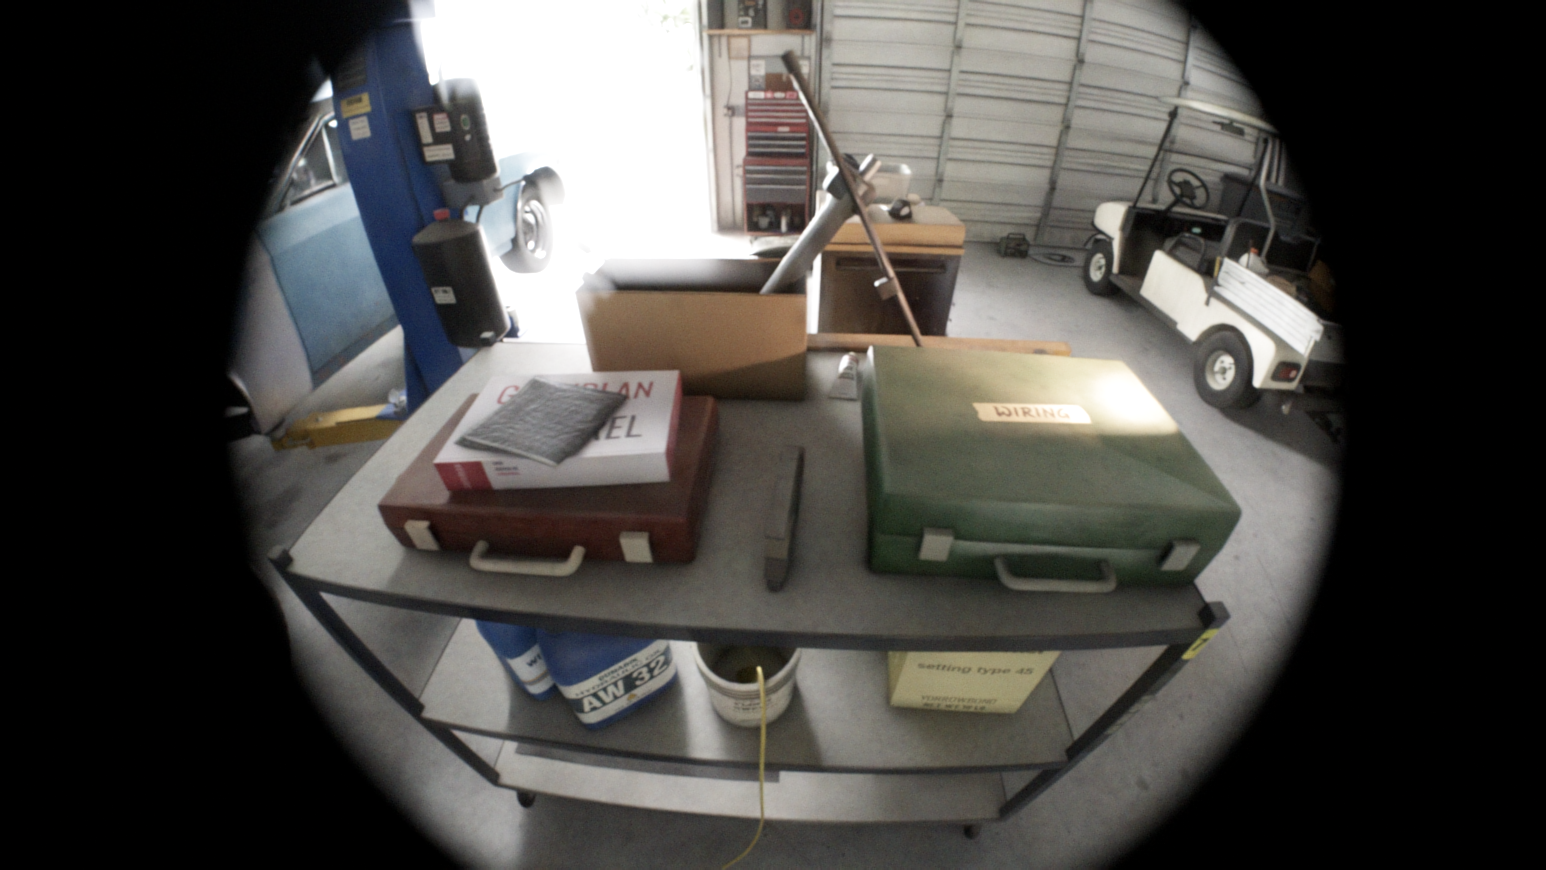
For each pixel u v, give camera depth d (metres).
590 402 0.661
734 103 4.710
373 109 1.199
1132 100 4.308
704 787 1.084
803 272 0.840
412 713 0.811
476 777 1.173
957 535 0.547
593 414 0.634
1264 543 1.840
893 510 0.537
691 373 0.880
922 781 1.096
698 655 0.777
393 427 1.752
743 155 4.996
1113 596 0.573
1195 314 2.787
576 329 3.367
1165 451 0.589
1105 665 1.469
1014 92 4.379
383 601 0.564
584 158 4.044
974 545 0.554
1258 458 2.305
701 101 4.484
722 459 0.778
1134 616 0.548
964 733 0.841
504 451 0.577
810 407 0.898
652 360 0.868
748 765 0.805
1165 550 0.534
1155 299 3.205
